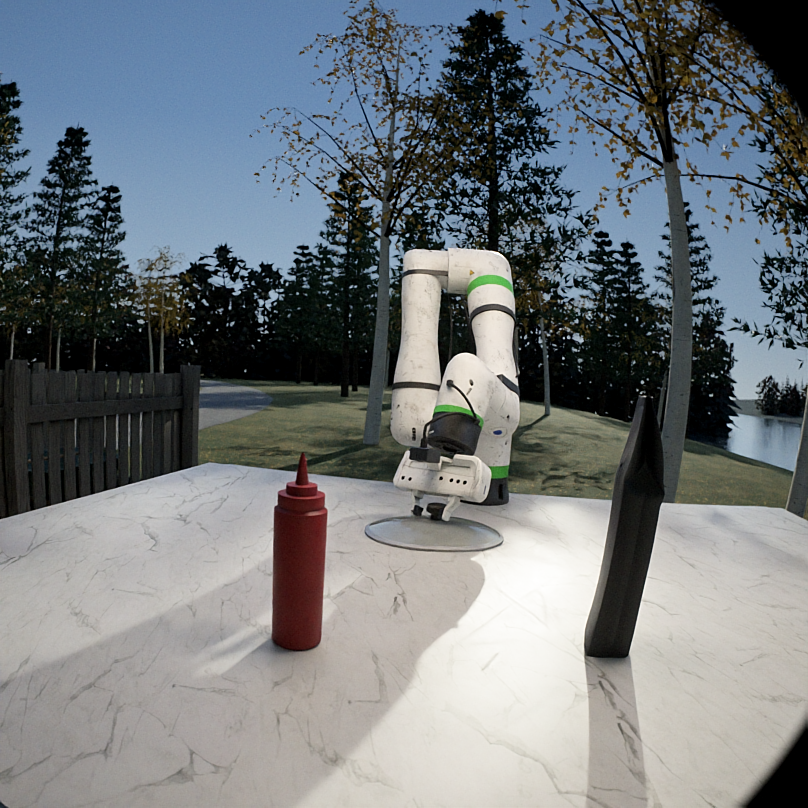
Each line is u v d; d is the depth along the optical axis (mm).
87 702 361
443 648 524
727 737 273
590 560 800
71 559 688
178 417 3712
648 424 471
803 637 387
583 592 663
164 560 742
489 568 781
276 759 330
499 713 392
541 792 277
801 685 295
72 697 363
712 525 968
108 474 2952
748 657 393
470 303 1240
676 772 255
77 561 685
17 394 2052
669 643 475
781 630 426
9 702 326
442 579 735
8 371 2036
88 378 2718
